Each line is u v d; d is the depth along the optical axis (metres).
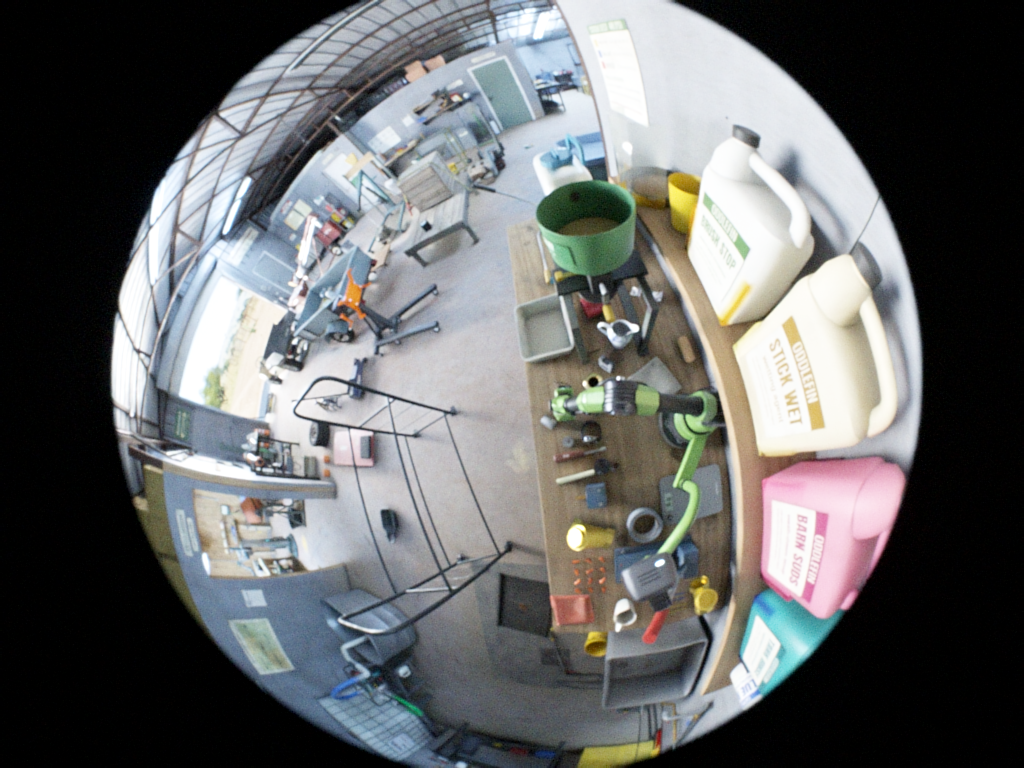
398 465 2.149
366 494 2.216
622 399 0.404
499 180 3.061
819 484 0.105
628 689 0.386
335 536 2.261
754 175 0.139
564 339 0.915
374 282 3.404
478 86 2.796
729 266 0.245
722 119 0.152
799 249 0.124
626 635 0.577
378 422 2.416
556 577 0.662
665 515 0.596
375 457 2.299
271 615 0.692
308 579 1.477
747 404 0.277
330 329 2.694
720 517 0.526
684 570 0.440
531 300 1.026
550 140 3.105
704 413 0.395
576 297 0.951
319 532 2.417
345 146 3.166
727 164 0.154
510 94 3.105
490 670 1.142
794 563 0.095
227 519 2.150
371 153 2.843
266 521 3.284
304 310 2.973
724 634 0.145
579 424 0.807
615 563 0.603
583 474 0.735
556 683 0.922
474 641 1.324
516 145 3.430
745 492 0.239
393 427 1.250
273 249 4.584
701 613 0.374
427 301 2.663
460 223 2.317
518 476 1.713
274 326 3.481
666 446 0.677
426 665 1.293
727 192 0.177
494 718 0.743
